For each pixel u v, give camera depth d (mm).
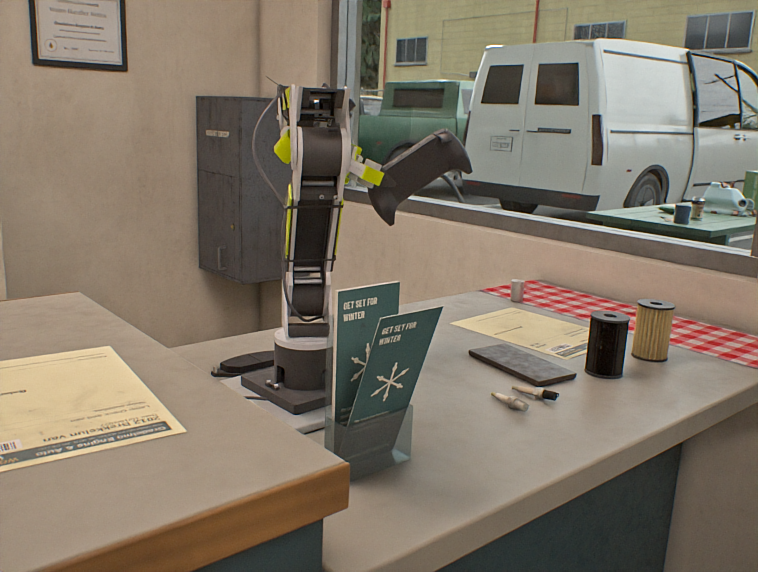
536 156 7739
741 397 1167
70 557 472
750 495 1551
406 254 2315
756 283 1488
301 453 627
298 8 2609
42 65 2351
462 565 1188
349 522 742
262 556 617
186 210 2783
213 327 2966
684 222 3717
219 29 2720
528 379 1153
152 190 2678
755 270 1544
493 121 8148
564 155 7468
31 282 2466
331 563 673
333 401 823
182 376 795
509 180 8059
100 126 2510
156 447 627
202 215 2744
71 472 579
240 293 3017
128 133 2578
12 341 888
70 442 628
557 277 1871
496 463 882
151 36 2561
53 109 2400
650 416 1043
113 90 2514
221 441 644
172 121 2674
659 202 8171
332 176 895
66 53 2389
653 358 1284
